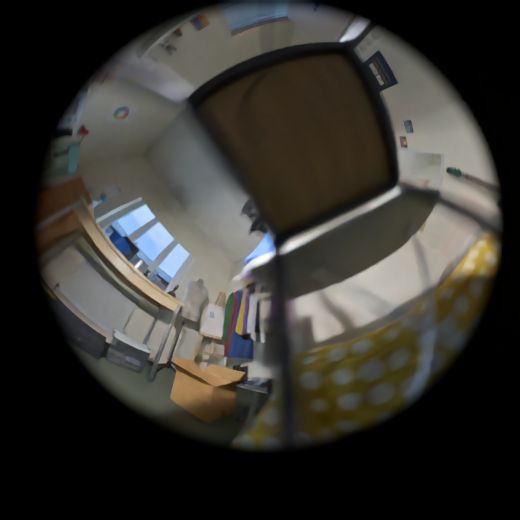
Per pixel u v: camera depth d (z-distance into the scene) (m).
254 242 2.806
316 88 0.134
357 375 0.119
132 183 1.202
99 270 0.428
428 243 0.693
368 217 0.287
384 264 1.071
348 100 0.138
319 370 0.206
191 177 1.964
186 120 1.338
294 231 0.298
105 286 0.430
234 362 0.895
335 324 0.909
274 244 0.291
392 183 0.215
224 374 0.414
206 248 2.508
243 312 1.175
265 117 0.182
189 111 0.141
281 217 0.309
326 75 0.108
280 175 0.252
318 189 0.267
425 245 0.741
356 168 0.230
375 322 0.658
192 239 2.224
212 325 1.203
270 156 0.229
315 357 0.281
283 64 0.101
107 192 0.734
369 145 0.193
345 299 1.088
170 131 1.397
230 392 0.242
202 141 1.612
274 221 0.315
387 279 0.911
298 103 0.161
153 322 0.729
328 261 0.383
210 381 0.328
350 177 0.244
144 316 0.718
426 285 0.131
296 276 0.425
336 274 0.433
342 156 0.219
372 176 0.235
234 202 2.274
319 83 0.125
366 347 0.202
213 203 2.278
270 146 0.217
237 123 0.188
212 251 2.644
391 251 0.379
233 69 0.095
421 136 0.340
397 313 0.130
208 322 1.206
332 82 0.117
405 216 0.278
